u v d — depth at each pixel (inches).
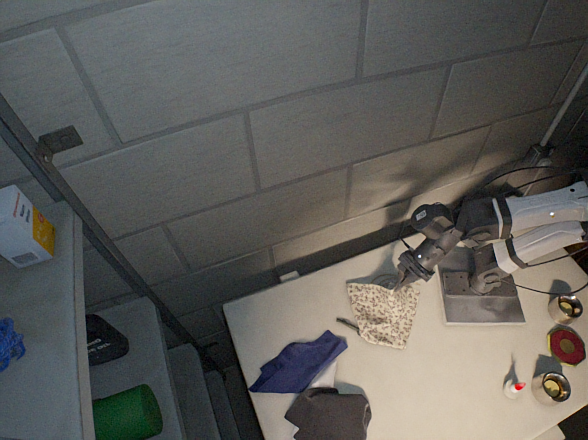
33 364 16.53
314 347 33.62
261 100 24.55
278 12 20.03
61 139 20.55
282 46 21.88
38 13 15.40
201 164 26.95
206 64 21.00
